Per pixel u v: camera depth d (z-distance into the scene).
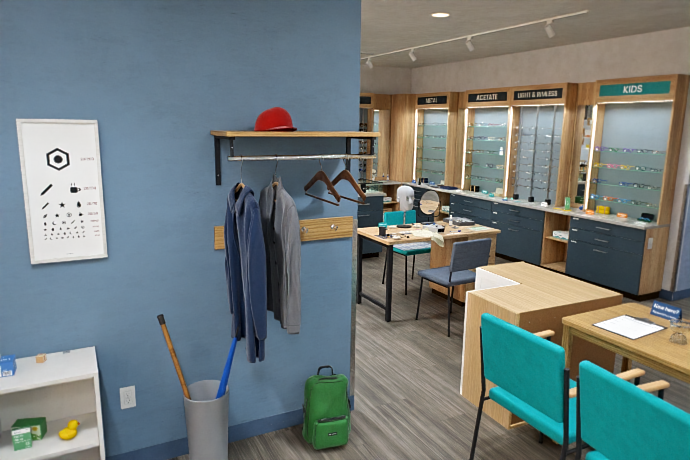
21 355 2.395
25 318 2.375
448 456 2.857
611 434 1.973
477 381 3.344
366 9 4.562
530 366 2.329
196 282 2.707
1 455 2.223
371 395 3.491
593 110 5.899
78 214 2.388
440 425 3.152
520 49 6.795
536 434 3.073
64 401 2.498
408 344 4.312
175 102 2.505
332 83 2.857
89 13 2.280
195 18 2.480
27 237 2.322
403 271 6.465
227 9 2.539
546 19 4.850
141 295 2.592
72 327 2.473
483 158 7.780
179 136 2.541
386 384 3.641
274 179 2.568
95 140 2.358
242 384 2.929
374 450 2.901
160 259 2.603
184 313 2.707
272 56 2.680
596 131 5.968
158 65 2.443
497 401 2.635
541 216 6.419
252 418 2.995
